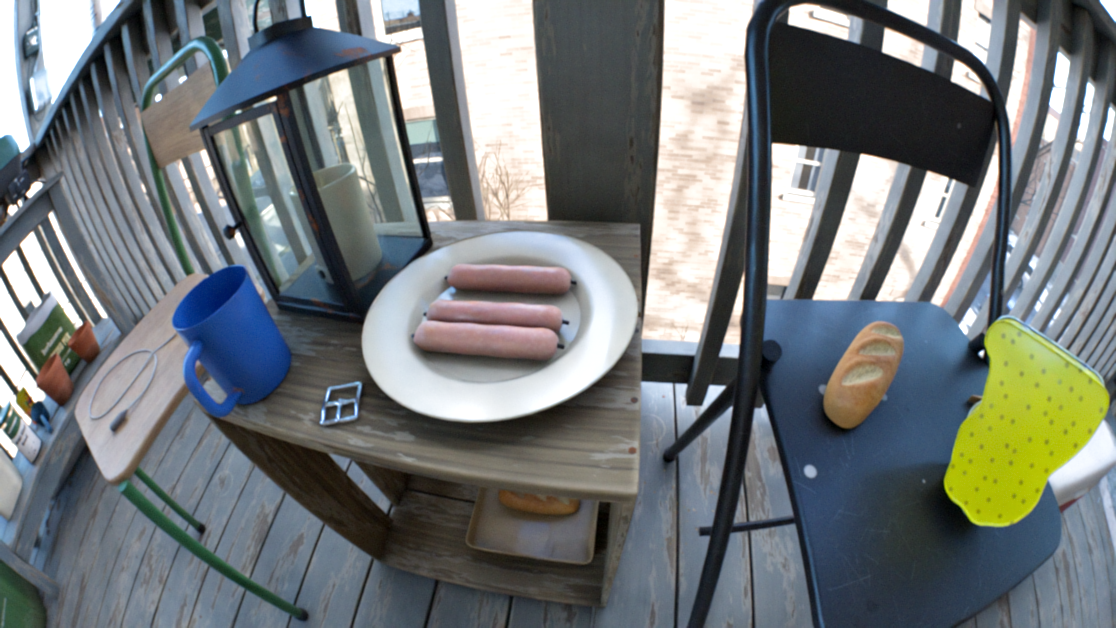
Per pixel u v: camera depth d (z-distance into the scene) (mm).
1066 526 380
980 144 280
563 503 659
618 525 266
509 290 353
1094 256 332
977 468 188
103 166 503
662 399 881
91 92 367
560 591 575
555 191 484
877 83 283
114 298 729
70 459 597
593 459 243
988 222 421
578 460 243
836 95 298
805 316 396
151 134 388
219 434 804
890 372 284
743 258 544
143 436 286
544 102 408
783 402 317
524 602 576
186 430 802
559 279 339
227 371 244
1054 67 178
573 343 305
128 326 796
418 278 363
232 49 373
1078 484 225
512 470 240
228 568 378
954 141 294
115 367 369
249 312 250
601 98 398
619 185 468
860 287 550
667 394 891
